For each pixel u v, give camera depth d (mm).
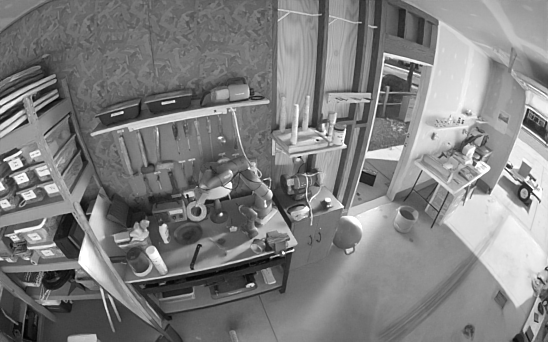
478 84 2364
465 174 2243
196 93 1355
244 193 1963
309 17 1340
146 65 1135
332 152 2157
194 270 1298
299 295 1950
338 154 2200
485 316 1253
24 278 1155
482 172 2366
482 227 2353
